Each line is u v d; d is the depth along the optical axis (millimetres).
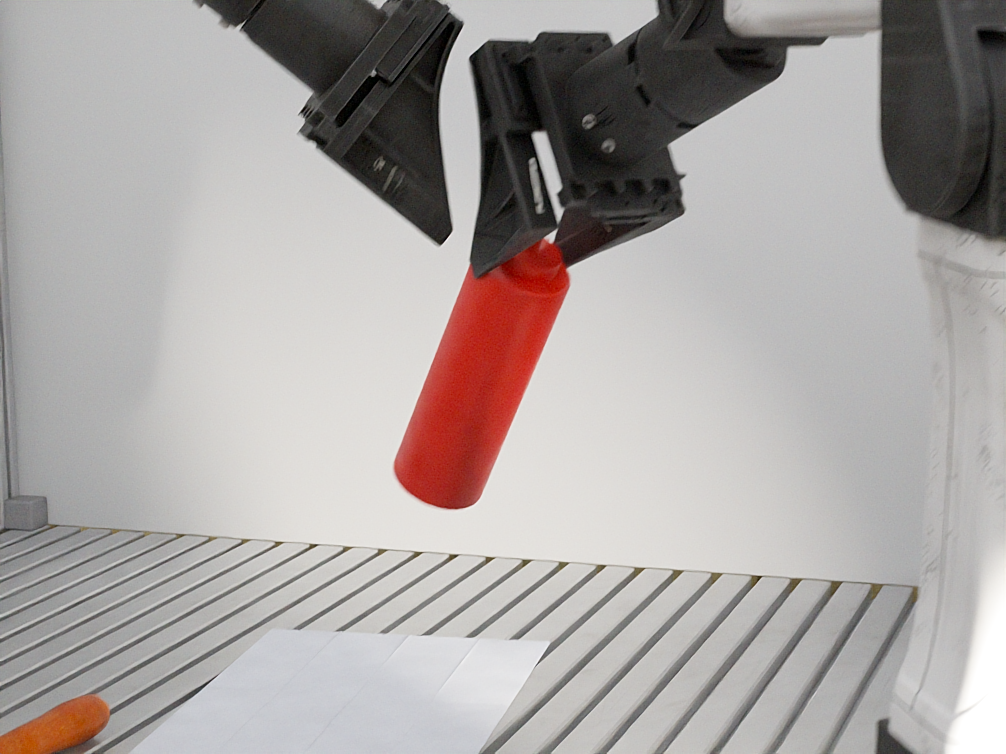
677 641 1467
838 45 1567
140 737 1271
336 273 1735
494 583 1650
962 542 716
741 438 1638
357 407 1747
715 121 1607
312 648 1461
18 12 1800
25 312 1842
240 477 1794
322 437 1762
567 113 1033
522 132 1039
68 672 1410
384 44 1047
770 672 1411
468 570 1687
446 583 1642
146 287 1797
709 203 1619
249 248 1758
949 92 663
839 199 1584
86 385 1832
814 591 1600
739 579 1640
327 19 1049
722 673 1416
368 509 1757
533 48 1037
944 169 670
